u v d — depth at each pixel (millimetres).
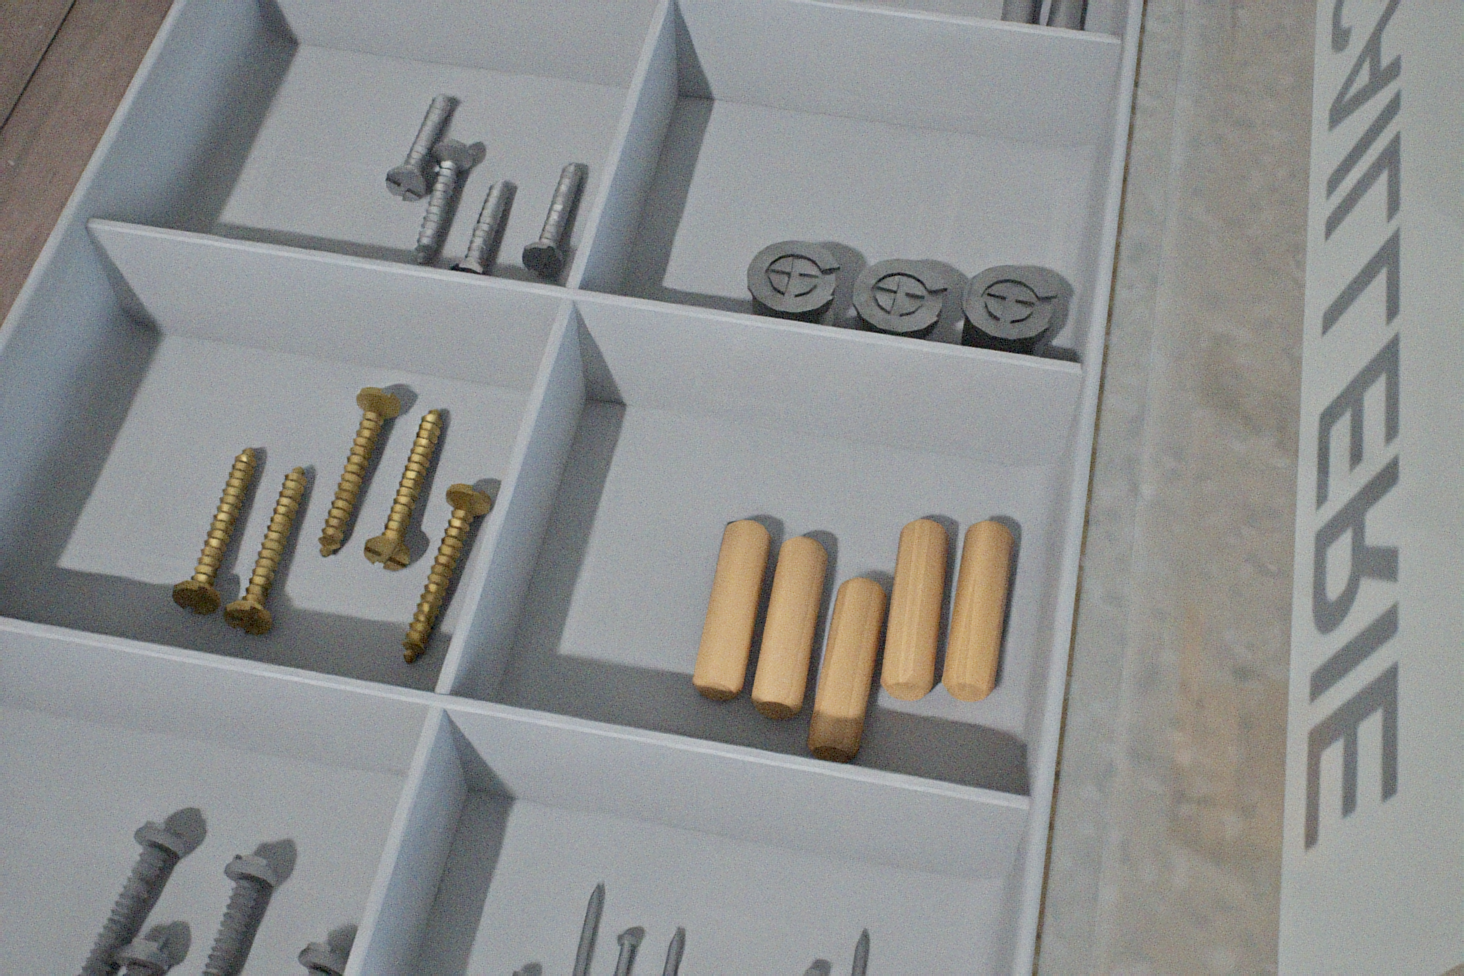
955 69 348
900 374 304
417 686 296
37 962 272
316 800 285
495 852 280
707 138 361
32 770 289
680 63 361
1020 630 299
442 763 268
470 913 275
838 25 345
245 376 331
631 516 313
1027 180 354
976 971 268
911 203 351
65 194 1388
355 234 349
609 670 297
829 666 290
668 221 350
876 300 322
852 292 340
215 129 358
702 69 361
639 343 311
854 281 341
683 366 313
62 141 1418
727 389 316
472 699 264
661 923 274
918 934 273
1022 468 318
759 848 280
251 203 353
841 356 303
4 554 304
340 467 319
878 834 270
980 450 316
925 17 340
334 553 310
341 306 318
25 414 304
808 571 298
